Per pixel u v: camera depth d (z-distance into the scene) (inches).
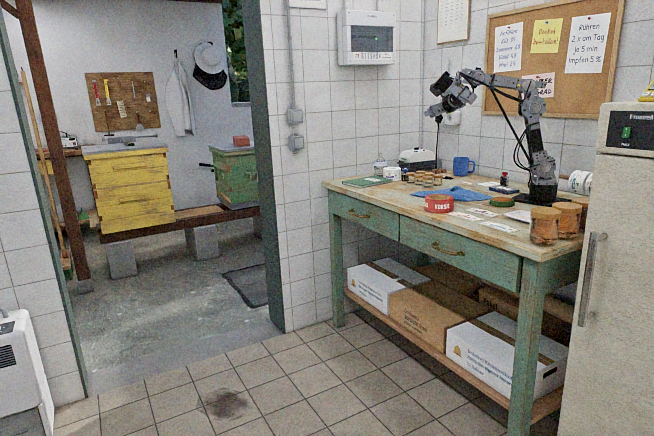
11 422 68.84
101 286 125.26
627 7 61.68
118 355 91.41
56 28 163.21
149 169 127.67
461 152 93.51
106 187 123.15
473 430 67.96
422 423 69.77
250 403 75.78
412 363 84.96
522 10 74.90
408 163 94.25
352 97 91.72
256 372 84.09
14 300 69.67
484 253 55.82
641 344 45.61
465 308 77.19
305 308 98.30
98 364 88.59
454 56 90.52
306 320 99.21
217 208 149.05
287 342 93.72
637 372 46.47
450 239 60.78
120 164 123.54
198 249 140.21
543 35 72.62
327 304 101.14
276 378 82.11
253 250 149.01
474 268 57.80
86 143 176.48
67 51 166.51
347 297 103.62
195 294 117.92
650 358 45.07
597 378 50.56
